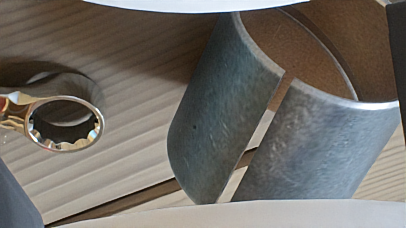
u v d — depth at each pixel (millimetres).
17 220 102
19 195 104
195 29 361
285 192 326
